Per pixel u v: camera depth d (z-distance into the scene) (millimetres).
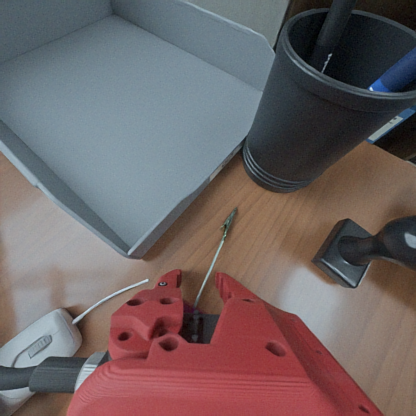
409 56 78
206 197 158
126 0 244
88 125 182
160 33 247
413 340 119
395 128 1051
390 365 113
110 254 136
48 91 201
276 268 135
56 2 225
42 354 97
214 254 138
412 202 162
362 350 116
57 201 96
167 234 144
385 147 1075
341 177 171
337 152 103
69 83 208
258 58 188
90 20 261
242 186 164
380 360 114
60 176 156
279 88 92
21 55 227
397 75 82
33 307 121
